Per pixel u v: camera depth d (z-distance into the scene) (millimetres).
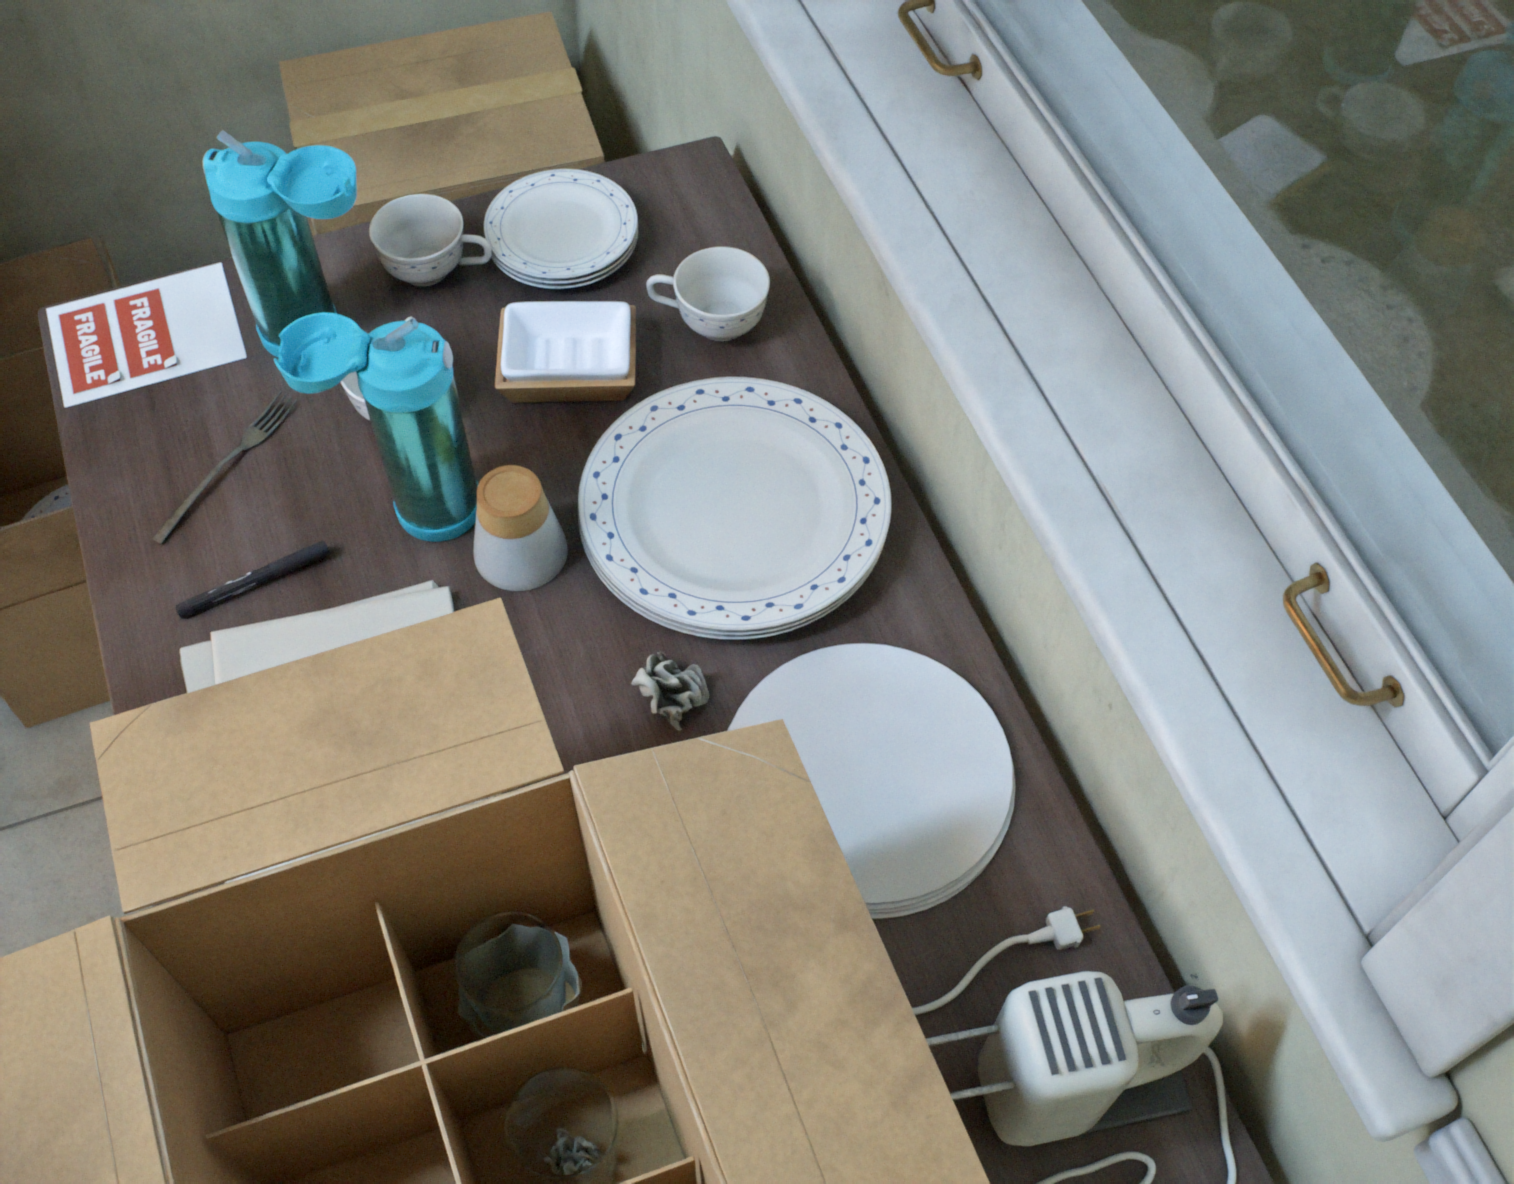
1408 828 974
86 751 2095
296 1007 1158
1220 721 1009
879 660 1332
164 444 1436
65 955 936
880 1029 952
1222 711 1013
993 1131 1142
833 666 1328
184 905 965
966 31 1281
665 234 1590
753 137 1631
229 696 1041
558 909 1186
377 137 1965
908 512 1423
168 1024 983
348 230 1580
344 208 1328
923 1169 908
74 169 2157
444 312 1528
